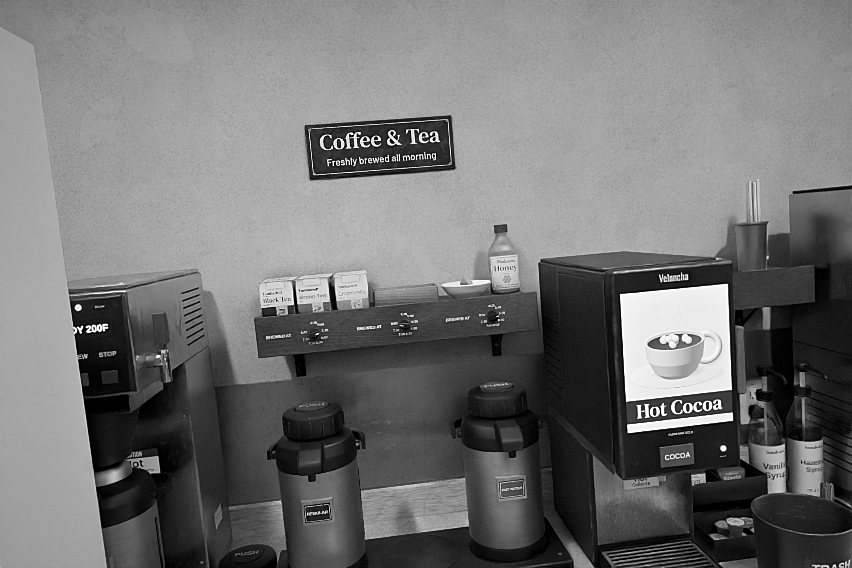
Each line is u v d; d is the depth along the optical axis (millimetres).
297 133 1495
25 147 694
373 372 1562
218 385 1528
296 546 1236
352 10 1482
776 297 1425
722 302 1052
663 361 1051
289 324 1322
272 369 1538
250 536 1538
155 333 1058
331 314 1329
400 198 1532
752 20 1580
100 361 987
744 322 1615
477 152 1541
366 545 1387
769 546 1084
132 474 1135
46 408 688
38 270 698
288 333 1323
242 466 1550
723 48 1579
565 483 1410
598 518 1253
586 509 1274
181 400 1271
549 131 1554
